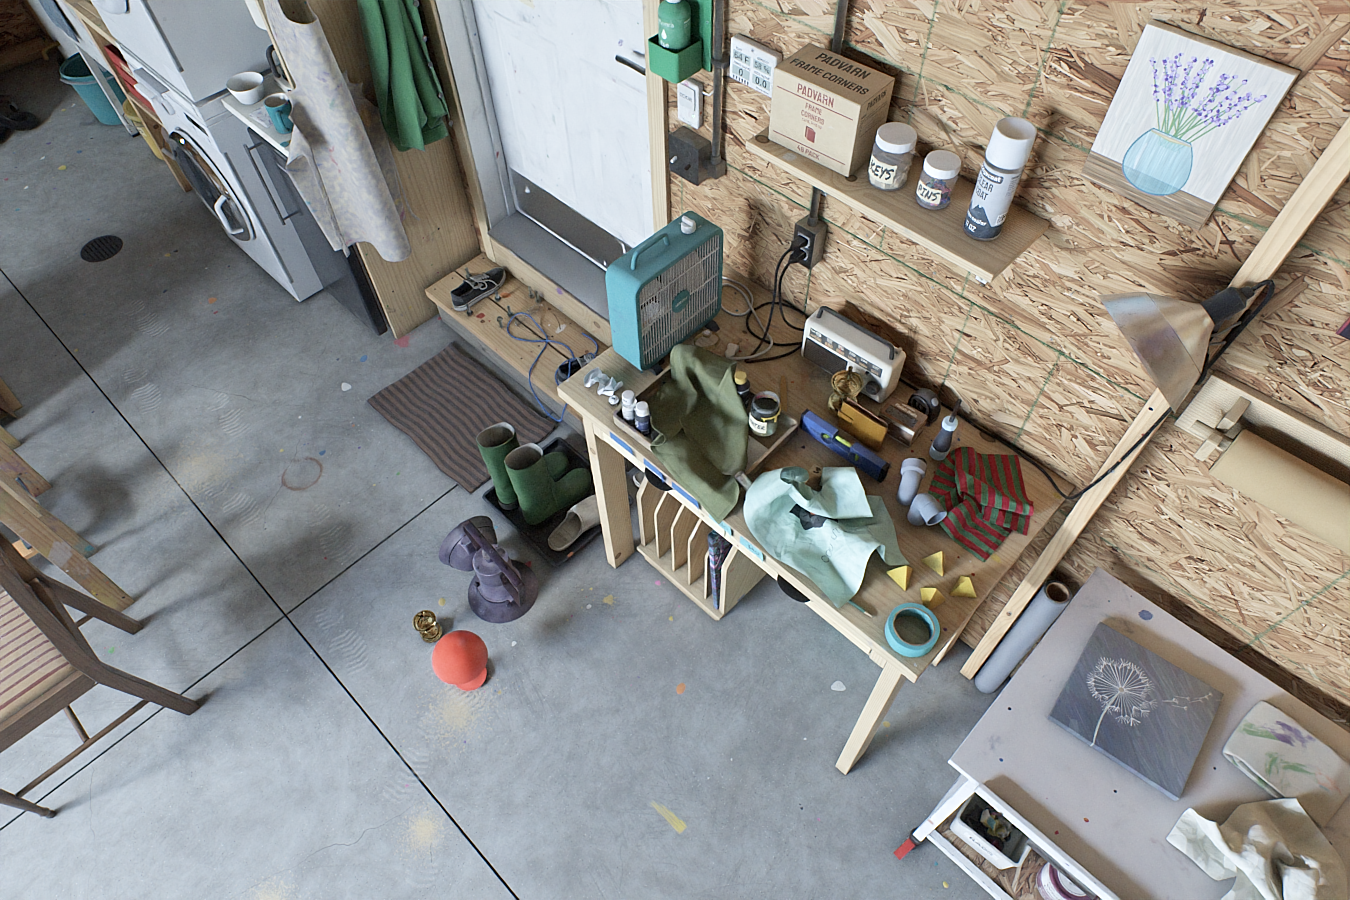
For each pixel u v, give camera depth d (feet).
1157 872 4.995
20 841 7.673
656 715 8.184
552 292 10.375
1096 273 4.954
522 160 9.791
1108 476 5.438
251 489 9.825
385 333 11.215
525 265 10.463
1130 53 4.109
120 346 11.195
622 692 8.325
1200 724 5.427
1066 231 4.930
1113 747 5.357
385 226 9.148
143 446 10.226
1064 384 5.621
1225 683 5.637
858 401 6.602
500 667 8.504
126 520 9.621
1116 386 5.332
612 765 7.920
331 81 7.946
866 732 6.801
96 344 11.226
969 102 4.877
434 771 7.927
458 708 8.270
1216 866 5.003
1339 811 5.169
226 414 10.483
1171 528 5.706
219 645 8.712
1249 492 4.607
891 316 6.423
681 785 7.800
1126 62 4.146
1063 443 5.944
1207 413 4.915
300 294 11.454
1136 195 4.440
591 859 7.455
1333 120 3.698
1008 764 5.370
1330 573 5.050
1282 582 5.330
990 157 4.505
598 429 6.992
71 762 8.064
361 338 11.174
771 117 5.359
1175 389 4.016
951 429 5.956
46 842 7.660
